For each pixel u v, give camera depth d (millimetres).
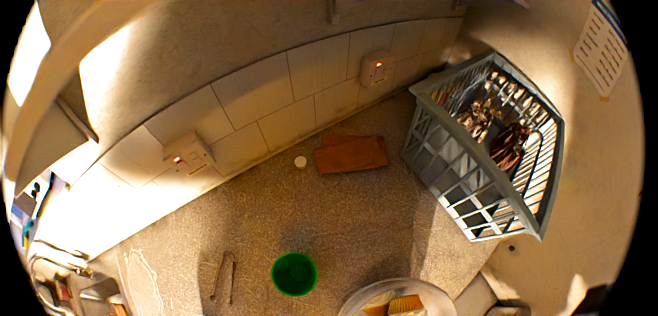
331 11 315
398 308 250
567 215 354
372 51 466
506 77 523
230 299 333
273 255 411
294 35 333
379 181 508
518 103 517
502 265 800
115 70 172
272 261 403
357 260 403
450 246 401
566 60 243
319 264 401
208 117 348
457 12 519
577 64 202
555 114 346
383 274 382
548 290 389
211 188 500
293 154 557
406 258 398
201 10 207
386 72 501
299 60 375
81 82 130
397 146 566
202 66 276
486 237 330
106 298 324
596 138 191
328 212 468
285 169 533
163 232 421
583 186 270
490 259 904
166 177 376
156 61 216
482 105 539
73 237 213
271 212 469
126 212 346
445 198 439
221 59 288
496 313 691
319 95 488
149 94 242
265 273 387
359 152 541
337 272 390
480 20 498
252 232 440
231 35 267
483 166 281
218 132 390
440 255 392
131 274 328
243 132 435
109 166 247
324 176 520
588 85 183
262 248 420
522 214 205
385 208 469
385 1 364
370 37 424
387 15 402
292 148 568
